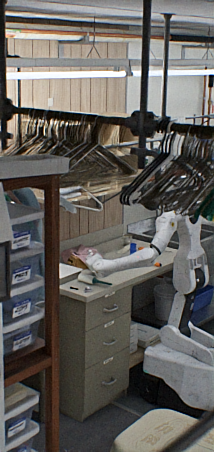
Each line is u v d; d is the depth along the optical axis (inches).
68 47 171.56
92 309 158.02
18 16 152.00
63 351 163.70
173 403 166.52
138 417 167.48
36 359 84.67
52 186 79.55
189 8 109.90
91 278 160.38
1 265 70.36
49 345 85.30
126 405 173.03
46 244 82.04
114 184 86.56
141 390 174.99
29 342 84.92
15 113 97.01
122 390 177.51
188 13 124.36
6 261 70.64
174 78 211.23
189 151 78.97
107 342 165.32
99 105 185.31
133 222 208.34
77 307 157.52
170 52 206.94
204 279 168.74
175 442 29.85
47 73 132.19
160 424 136.80
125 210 203.89
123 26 187.06
